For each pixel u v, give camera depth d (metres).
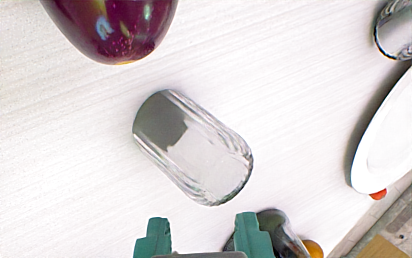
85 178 0.349
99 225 0.398
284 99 0.426
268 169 0.498
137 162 0.370
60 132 0.306
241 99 0.390
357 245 3.766
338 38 0.408
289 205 0.594
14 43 0.247
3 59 0.250
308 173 0.561
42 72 0.268
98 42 0.184
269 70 0.385
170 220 0.457
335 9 0.379
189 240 0.507
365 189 0.661
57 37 0.259
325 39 0.399
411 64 0.518
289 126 0.463
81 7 0.171
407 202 3.452
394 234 3.500
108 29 0.178
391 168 0.677
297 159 0.520
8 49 0.248
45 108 0.286
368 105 0.528
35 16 0.244
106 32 0.179
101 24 0.176
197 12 0.302
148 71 0.312
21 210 0.334
